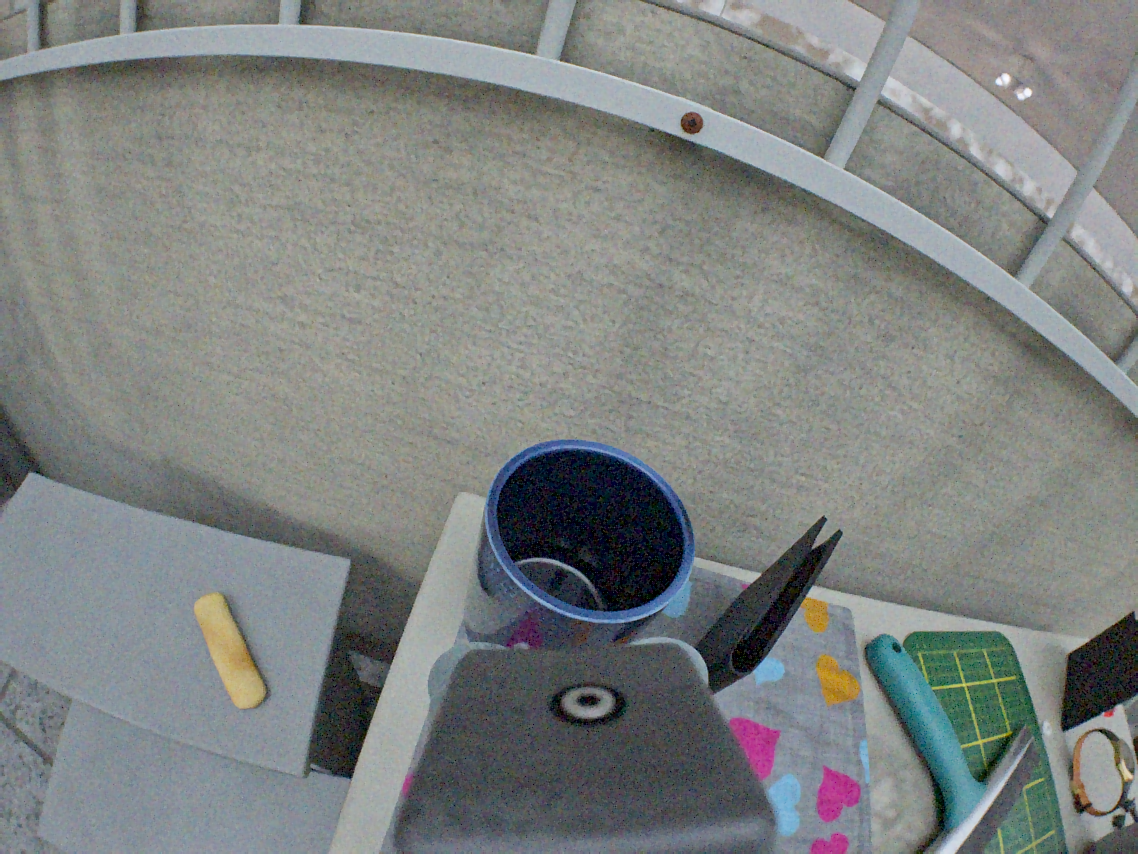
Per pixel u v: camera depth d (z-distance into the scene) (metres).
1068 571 0.351
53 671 0.223
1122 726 0.268
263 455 0.411
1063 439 0.253
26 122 0.189
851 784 0.218
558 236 0.237
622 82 0.167
